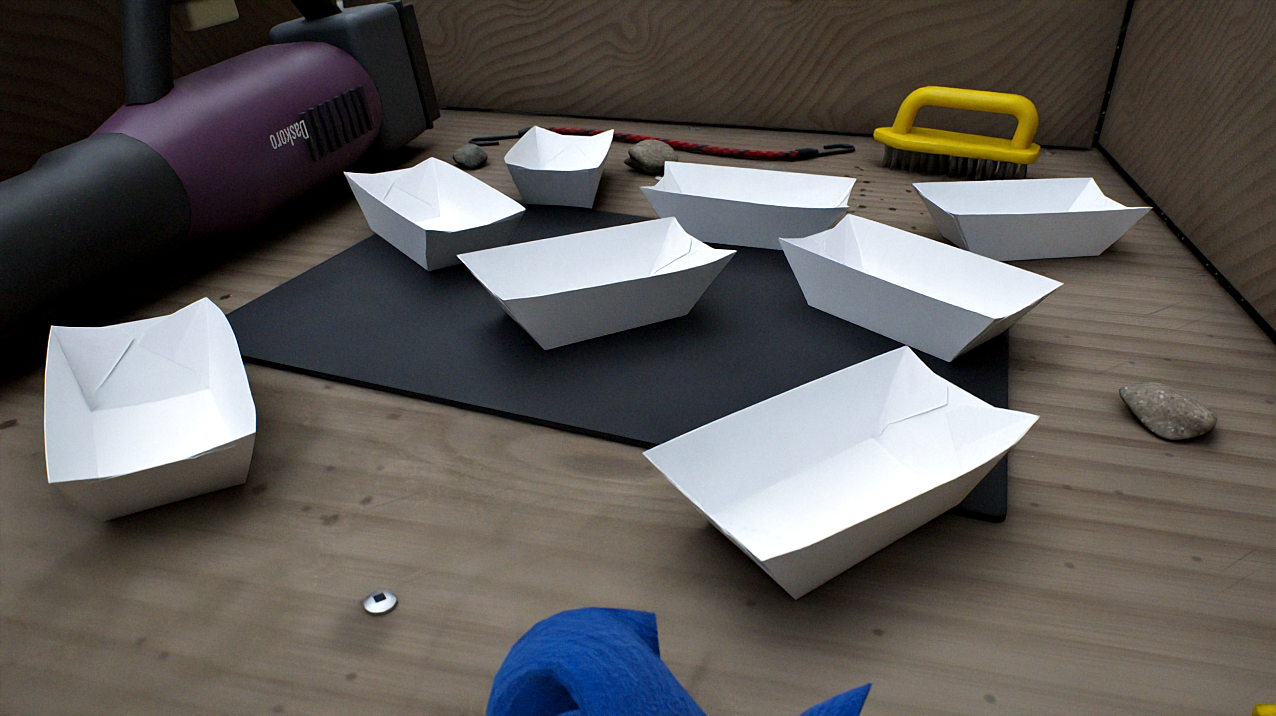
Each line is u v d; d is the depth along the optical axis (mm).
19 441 467
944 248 612
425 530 408
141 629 352
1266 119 618
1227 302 647
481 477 445
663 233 647
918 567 391
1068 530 415
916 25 988
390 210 662
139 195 586
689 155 974
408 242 667
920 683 334
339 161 791
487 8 1077
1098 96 983
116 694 324
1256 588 382
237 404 457
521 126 1077
